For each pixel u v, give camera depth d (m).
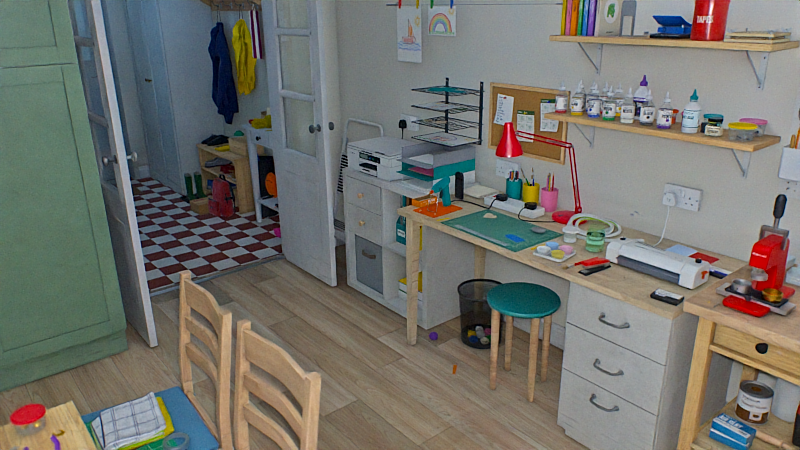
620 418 2.253
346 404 2.762
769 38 1.975
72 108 2.712
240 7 5.034
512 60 3.016
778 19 2.095
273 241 4.657
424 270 3.270
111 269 2.998
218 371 1.801
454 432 2.573
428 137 3.361
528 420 2.640
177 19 5.347
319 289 3.869
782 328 1.792
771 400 2.185
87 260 2.924
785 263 1.959
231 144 5.311
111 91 2.789
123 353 3.191
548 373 2.970
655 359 2.082
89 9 2.698
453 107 3.236
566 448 2.473
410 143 3.566
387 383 2.910
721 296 1.988
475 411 2.703
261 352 1.656
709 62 2.301
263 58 4.968
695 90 2.203
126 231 3.074
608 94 2.456
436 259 3.282
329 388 2.878
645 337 2.093
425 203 3.025
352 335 3.331
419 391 2.847
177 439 1.872
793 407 2.201
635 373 2.158
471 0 3.133
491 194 3.171
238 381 1.738
